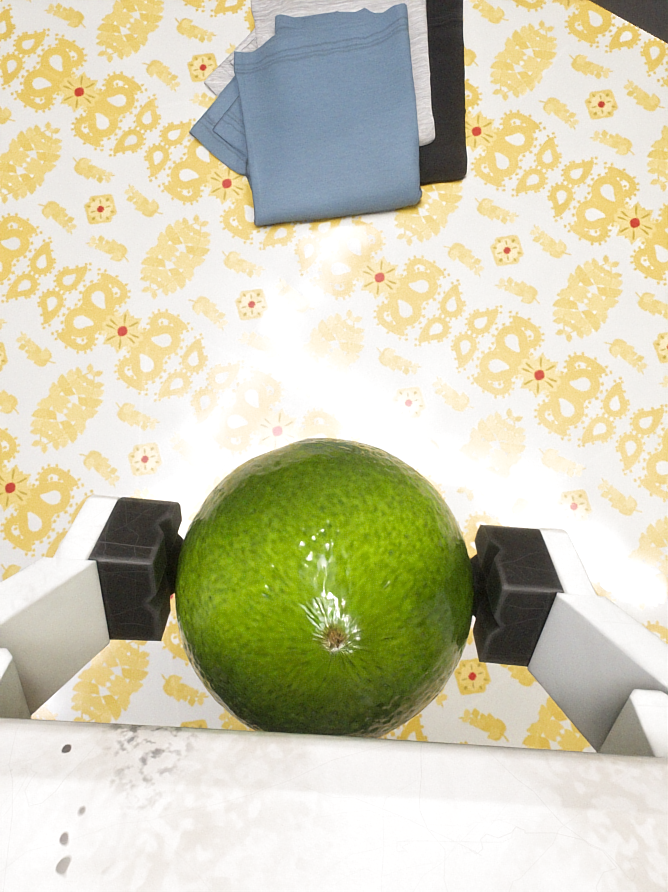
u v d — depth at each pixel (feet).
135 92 1.454
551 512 1.320
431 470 1.334
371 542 0.288
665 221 1.399
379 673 0.280
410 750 0.203
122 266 1.401
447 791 0.190
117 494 1.335
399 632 0.282
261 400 1.358
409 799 0.187
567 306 1.377
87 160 1.434
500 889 0.170
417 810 0.184
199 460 1.342
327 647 0.269
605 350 1.363
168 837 0.173
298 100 1.365
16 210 1.420
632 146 1.423
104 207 1.419
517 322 1.374
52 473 1.342
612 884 0.173
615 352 1.362
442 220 1.406
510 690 1.275
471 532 1.316
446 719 1.269
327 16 1.393
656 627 1.287
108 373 1.369
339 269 1.394
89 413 1.358
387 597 0.281
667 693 0.261
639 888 0.173
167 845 0.171
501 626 0.323
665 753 0.235
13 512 1.333
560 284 1.383
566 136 1.428
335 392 1.358
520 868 0.174
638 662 0.272
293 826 0.178
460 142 1.385
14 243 1.410
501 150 1.426
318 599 0.273
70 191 1.425
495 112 1.438
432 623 0.295
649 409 1.345
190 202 1.418
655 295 1.378
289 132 1.360
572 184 1.413
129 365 1.371
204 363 1.370
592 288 1.381
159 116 1.446
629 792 0.196
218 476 1.337
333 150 1.344
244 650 0.285
